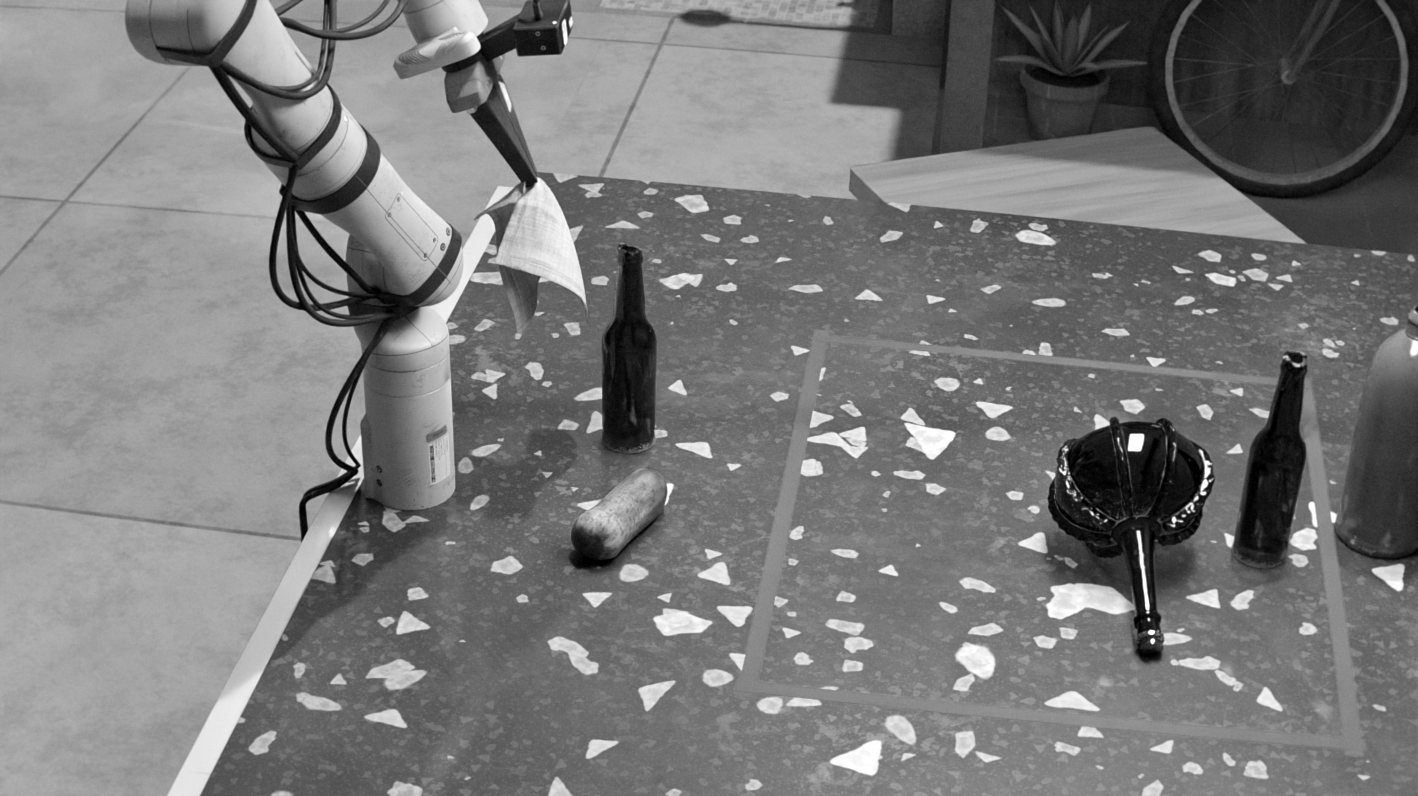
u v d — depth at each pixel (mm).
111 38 5731
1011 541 2264
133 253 4623
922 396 2519
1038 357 2604
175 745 3214
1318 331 2680
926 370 2571
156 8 1798
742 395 2512
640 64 5601
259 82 1844
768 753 1960
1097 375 2570
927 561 2230
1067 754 1963
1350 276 2816
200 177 4963
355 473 2325
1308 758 1957
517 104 5357
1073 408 2502
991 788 1921
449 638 2098
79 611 3499
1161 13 4831
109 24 5823
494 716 1996
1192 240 2894
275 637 2094
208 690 3334
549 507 2301
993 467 2389
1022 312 2703
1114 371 2580
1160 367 2590
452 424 2290
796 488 2344
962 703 2027
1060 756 1961
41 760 3166
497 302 2694
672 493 2330
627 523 2212
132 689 3327
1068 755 1962
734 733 1984
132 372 4181
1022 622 2140
